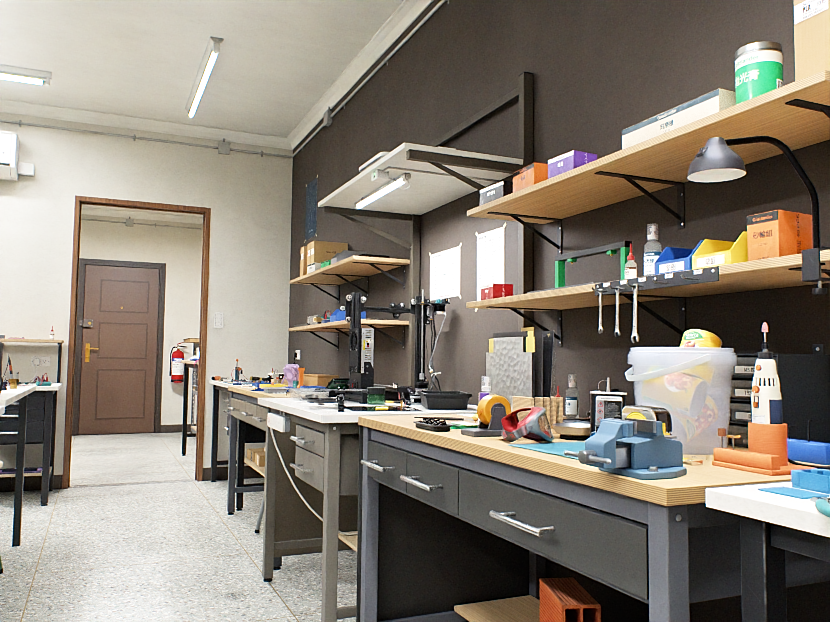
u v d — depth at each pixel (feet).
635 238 6.703
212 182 18.305
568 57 7.793
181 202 17.973
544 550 4.183
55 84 15.426
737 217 5.633
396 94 12.420
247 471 18.253
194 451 23.376
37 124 16.718
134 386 28.641
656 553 3.354
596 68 7.337
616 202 6.951
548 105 8.113
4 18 12.431
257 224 18.706
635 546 3.485
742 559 3.179
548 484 4.227
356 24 12.492
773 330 5.294
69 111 16.917
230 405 14.188
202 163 18.232
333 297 14.925
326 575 7.269
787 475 3.671
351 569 10.478
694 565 3.521
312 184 17.232
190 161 18.116
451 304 10.170
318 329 13.751
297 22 12.444
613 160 5.509
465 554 7.504
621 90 6.966
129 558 10.917
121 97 16.152
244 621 8.365
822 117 4.493
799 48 4.287
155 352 29.028
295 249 18.536
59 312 16.737
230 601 9.045
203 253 18.272
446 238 10.398
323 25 12.544
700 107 4.986
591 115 7.384
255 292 18.587
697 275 4.674
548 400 5.597
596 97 7.319
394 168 8.434
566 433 5.183
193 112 16.367
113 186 17.359
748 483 3.460
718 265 4.733
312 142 17.391
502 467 4.710
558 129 7.915
